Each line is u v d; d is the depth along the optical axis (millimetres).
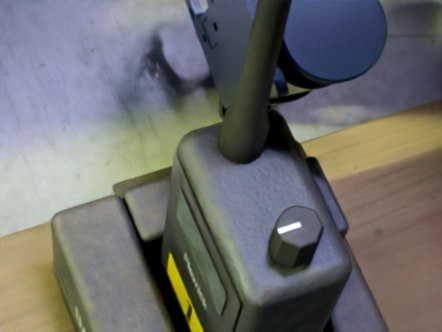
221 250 344
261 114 332
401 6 567
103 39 544
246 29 339
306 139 530
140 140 522
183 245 385
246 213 344
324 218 346
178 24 551
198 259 370
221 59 429
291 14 315
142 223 428
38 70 534
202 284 376
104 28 546
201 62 543
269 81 318
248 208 345
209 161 351
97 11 550
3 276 470
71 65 536
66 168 513
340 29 316
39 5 549
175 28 550
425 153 511
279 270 337
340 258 341
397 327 475
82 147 518
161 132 525
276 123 359
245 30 341
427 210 499
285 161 353
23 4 549
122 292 416
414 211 499
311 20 315
